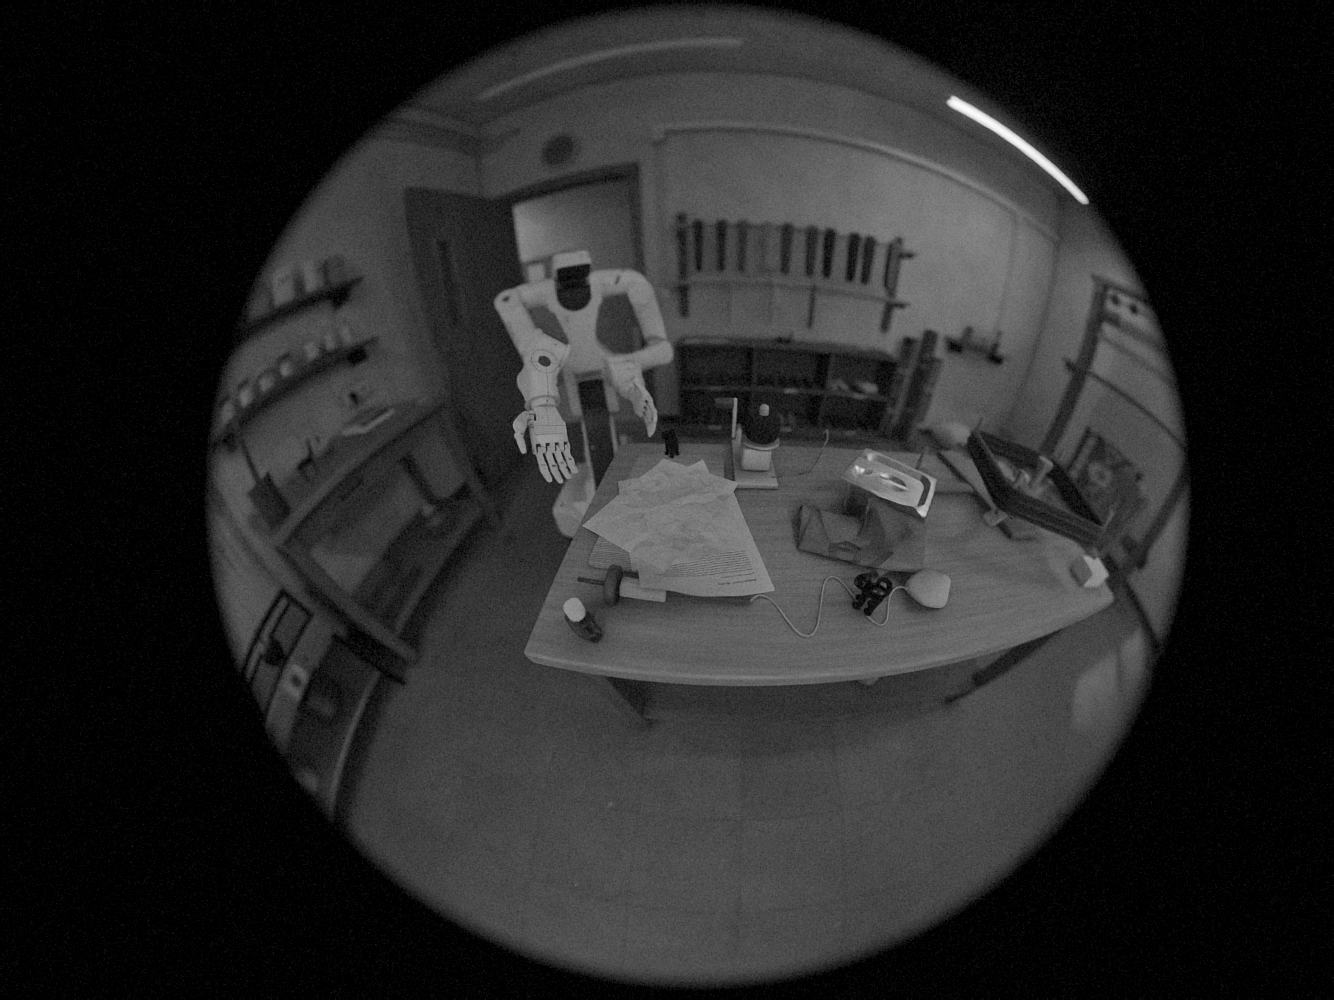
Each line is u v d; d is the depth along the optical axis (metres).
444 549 1.254
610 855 0.523
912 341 1.923
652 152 1.346
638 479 0.694
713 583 0.463
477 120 0.884
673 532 0.557
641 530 0.562
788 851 0.529
